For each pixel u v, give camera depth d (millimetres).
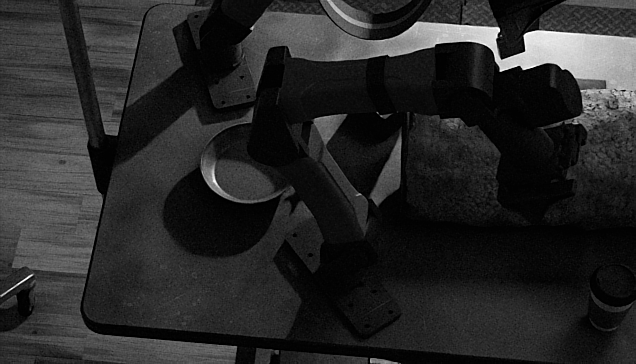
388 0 3383
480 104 1672
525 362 2028
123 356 2886
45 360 2883
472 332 2053
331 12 1935
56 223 3060
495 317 2066
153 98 2285
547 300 2081
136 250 2131
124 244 2137
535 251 2126
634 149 2001
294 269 2112
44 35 3344
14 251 3023
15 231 3050
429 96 1681
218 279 2103
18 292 2900
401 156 2190
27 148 3168
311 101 1725
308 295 2087
